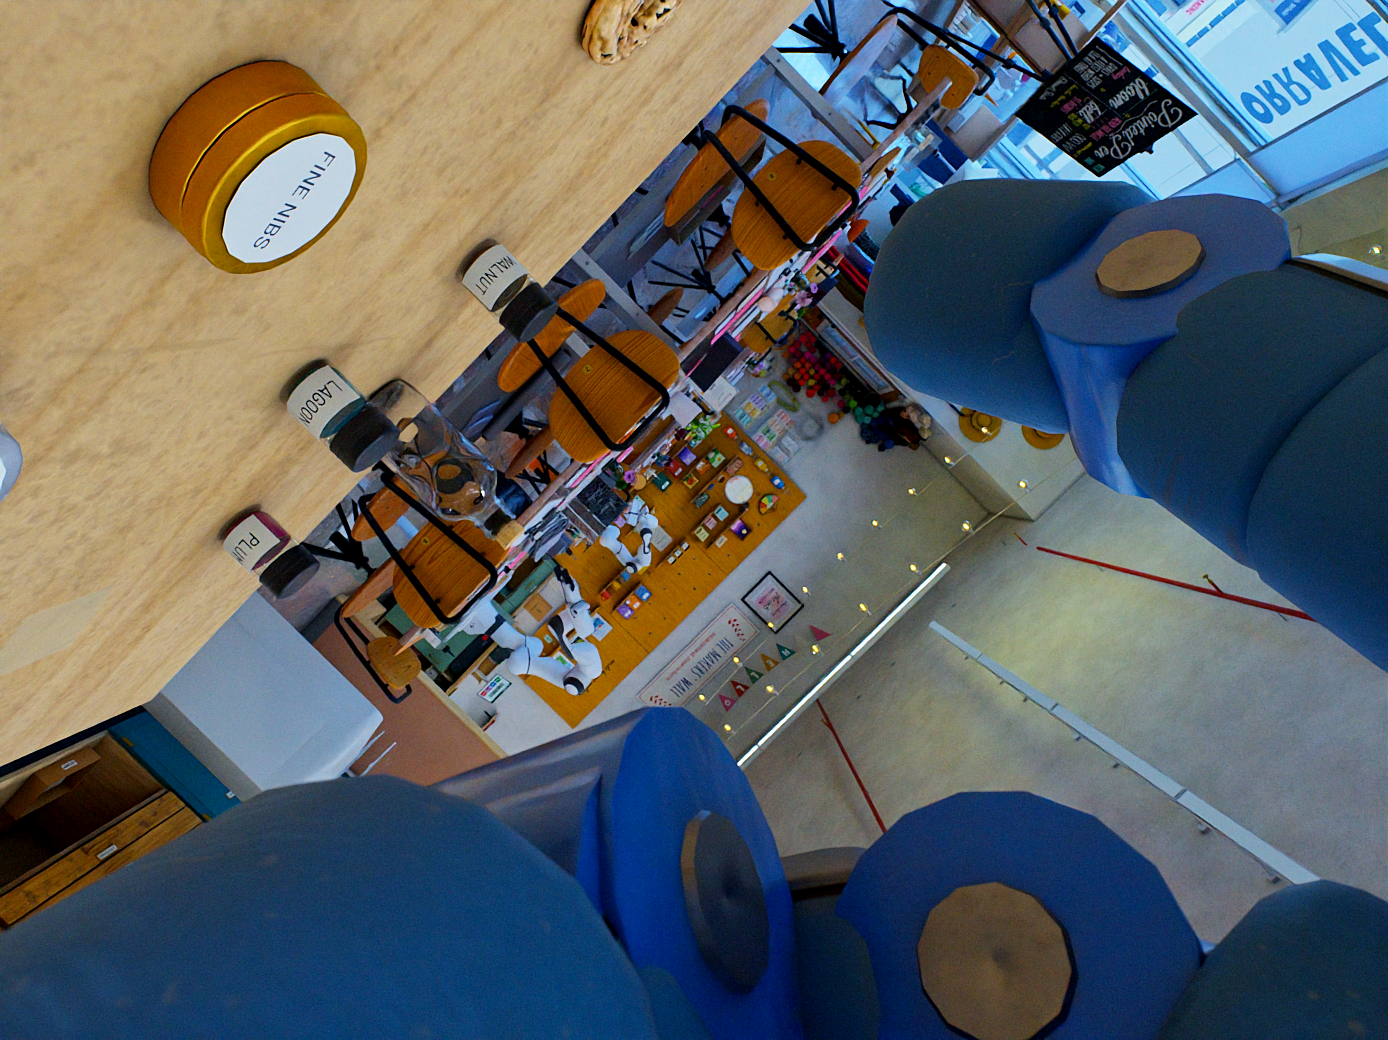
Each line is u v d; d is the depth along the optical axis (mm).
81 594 342
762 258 2187
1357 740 3353
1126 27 5369
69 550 306
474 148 311
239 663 2466
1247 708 3952
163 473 317
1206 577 4581
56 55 159
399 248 325
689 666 9274
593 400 2176
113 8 160
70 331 219
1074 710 5036
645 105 411
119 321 231
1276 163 5257
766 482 9065
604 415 2172
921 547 9116
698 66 427
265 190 204
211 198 193
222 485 367
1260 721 3827
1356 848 3012
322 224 235
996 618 6896
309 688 2523
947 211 73
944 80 2481
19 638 329
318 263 288
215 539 409
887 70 6221
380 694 5313
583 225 479
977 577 7925
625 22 301
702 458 9069
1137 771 3674
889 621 7845
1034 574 6977
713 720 9280
